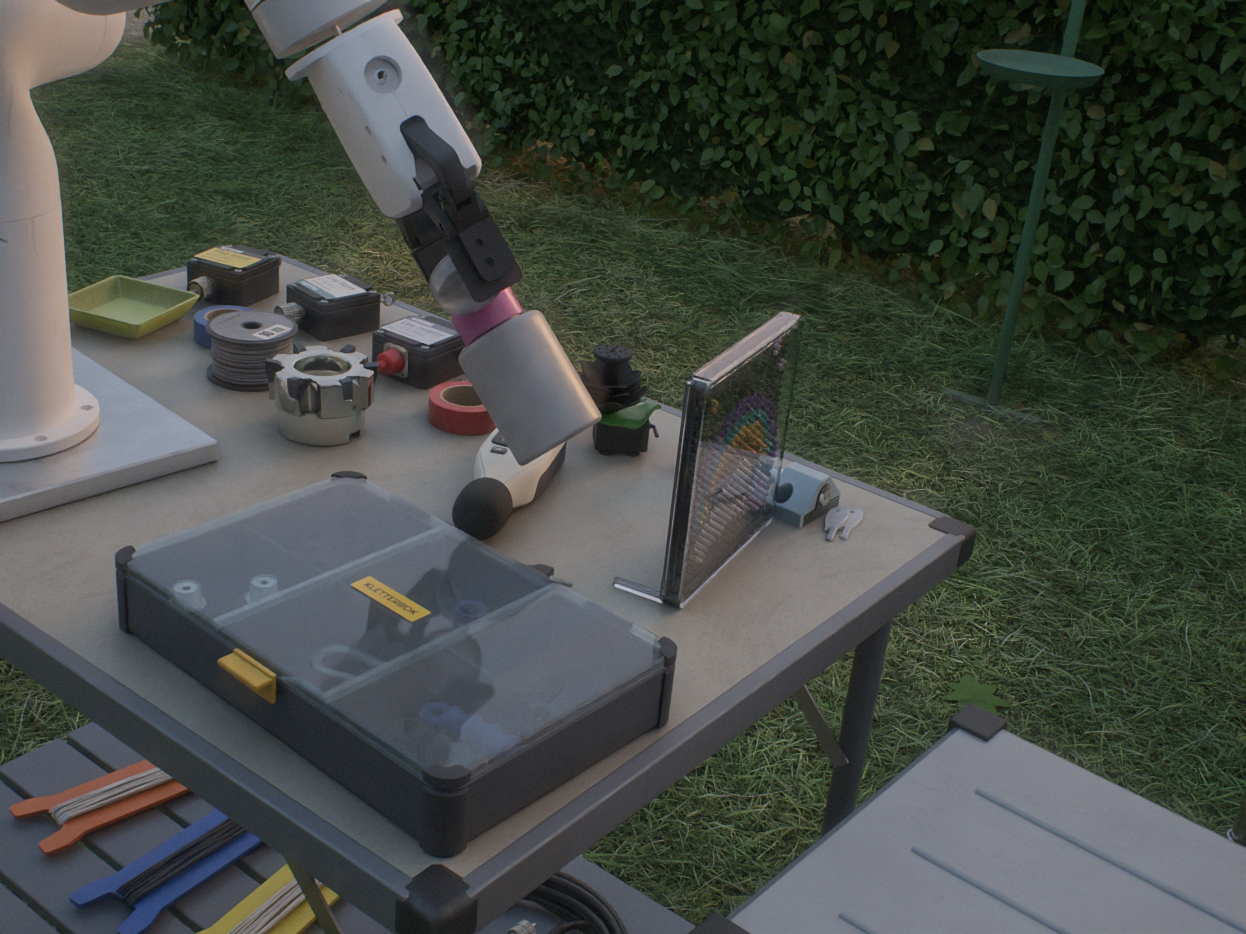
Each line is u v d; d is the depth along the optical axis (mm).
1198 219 3120
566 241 3774
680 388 3095
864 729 1117
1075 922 803
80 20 948
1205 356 3363
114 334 1229
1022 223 3418
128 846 1306
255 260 1319
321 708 733
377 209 4015
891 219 3597
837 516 1045
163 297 1282
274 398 1087
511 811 728
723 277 3680
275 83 4815
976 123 3414
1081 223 3311
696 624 909
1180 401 3229
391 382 1195
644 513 1033
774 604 938
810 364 3265
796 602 943
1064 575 2516
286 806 725
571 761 754
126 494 991
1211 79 2997
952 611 2393
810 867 824
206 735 770
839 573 981
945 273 3827
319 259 3644
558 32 4037
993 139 3400
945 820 871
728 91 3736
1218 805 1994
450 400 1153
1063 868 842
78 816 1320
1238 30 2990
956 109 3436
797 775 1974
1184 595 2502
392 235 3835
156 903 1234
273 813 725
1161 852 862
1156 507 2810
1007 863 842
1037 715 2154
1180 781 2042
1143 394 3325
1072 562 2584
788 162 3700
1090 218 3293
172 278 1362
